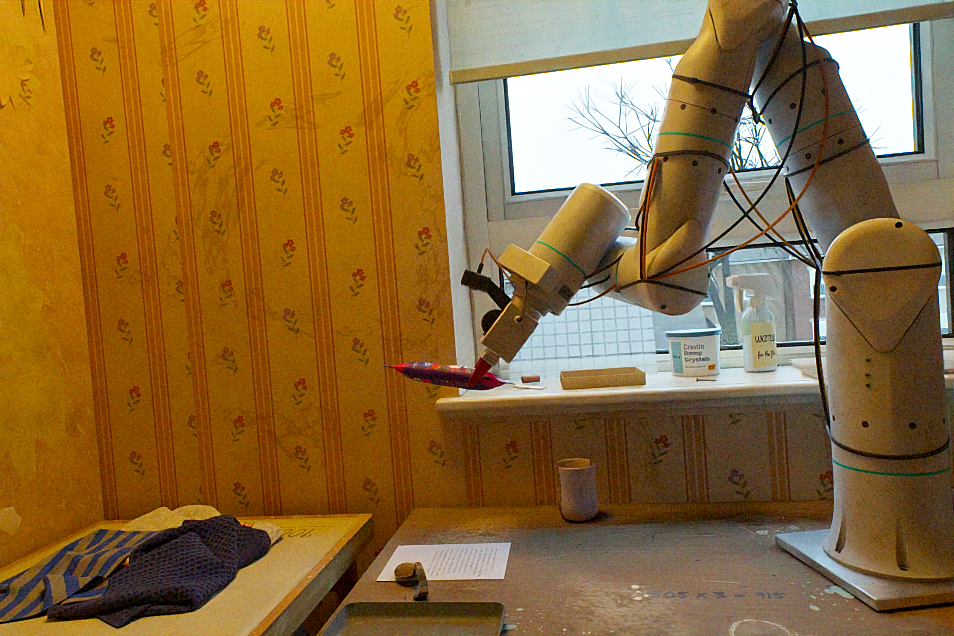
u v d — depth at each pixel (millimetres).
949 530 785
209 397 1282
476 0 1242
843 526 838
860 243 774
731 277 1220
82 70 1292
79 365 1293
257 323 1259
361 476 1240
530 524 1086
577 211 965
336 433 1244
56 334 1243
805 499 1115
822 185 867
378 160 1206
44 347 1214
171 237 1279
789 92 877
